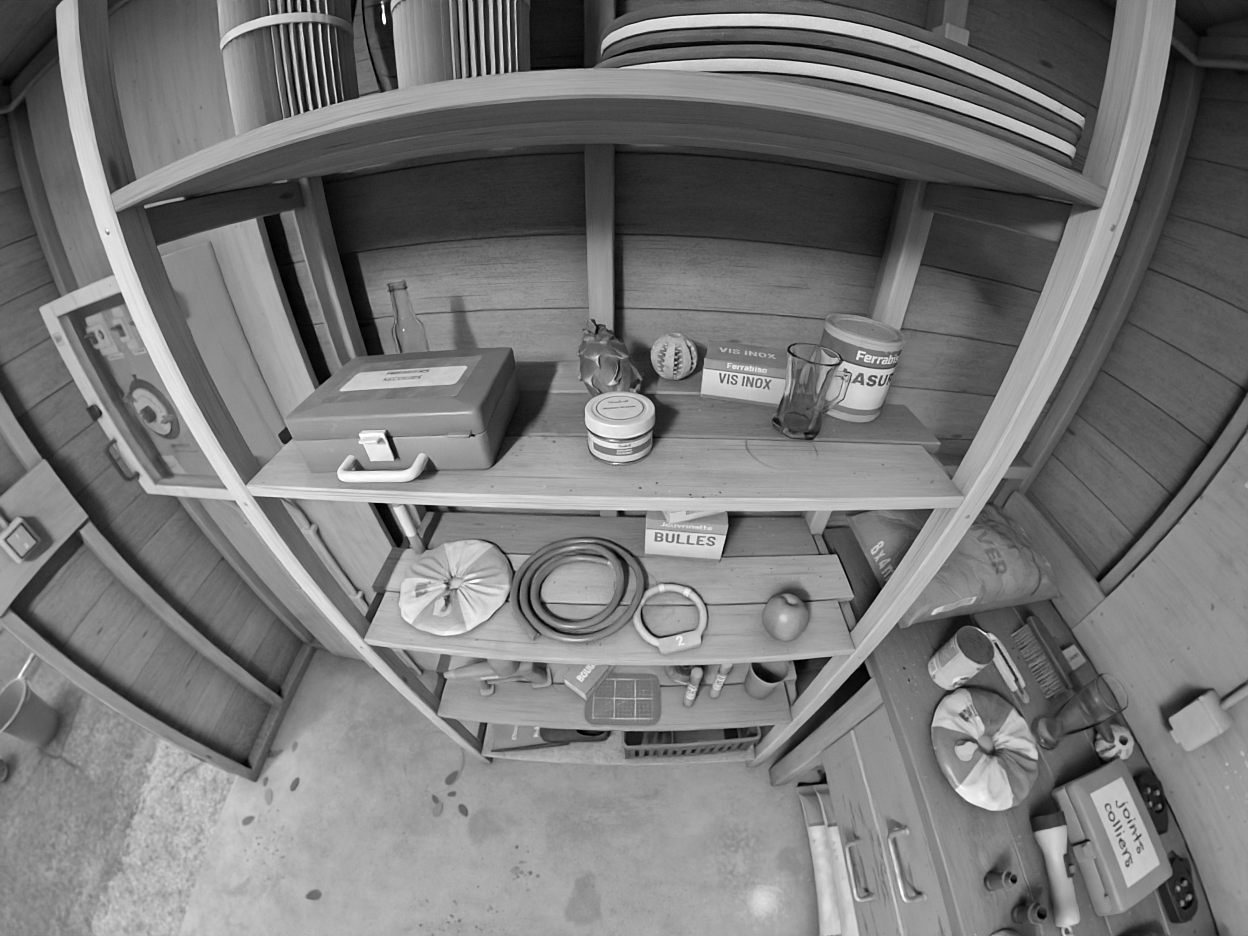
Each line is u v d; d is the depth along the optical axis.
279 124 0.181
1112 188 0.195
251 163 0.215
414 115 0.196
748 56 0.203
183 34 0.254
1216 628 0.339
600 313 0.607
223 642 0.978
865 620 0.608
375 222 0.538
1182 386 0.456
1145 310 0.516
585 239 0.579
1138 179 0.184
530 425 0.494
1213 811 0.239
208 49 0.282
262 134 0.183
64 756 0.686
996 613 0.704
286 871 0.750
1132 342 0.556
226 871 0.680
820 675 0.749
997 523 0.731
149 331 0.255
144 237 0.221
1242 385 0.338
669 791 1.119
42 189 0.323
